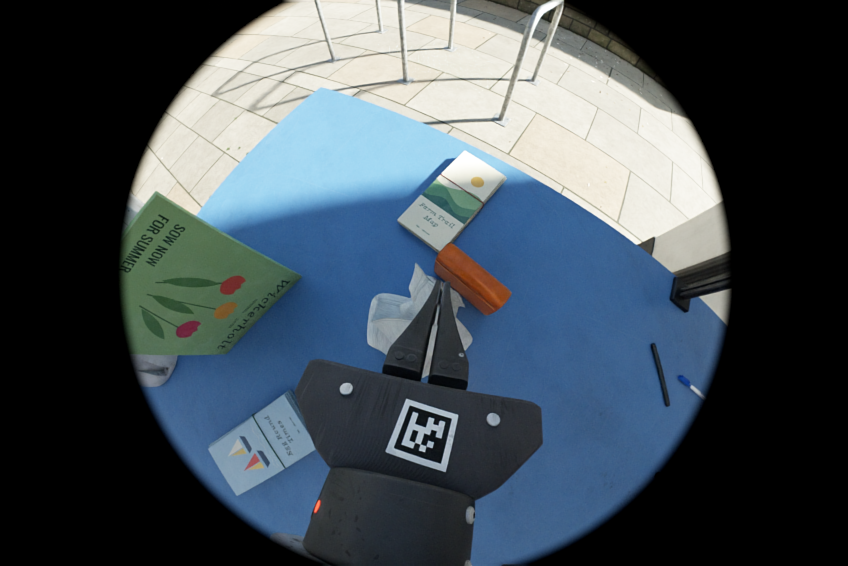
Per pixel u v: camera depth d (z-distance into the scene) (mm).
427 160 465
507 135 1553
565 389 349
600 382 350
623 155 1549
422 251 412
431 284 190
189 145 1602
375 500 54
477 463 74
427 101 1644
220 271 244
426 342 125
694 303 385
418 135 484
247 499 288
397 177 453
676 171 1544
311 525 53
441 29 2019
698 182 1530
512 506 297
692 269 635
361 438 78
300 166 464
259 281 315
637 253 414
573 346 368
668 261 874
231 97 1763
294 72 1818
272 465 291
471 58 1838
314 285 395
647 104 1799
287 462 294
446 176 432
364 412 87
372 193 443
